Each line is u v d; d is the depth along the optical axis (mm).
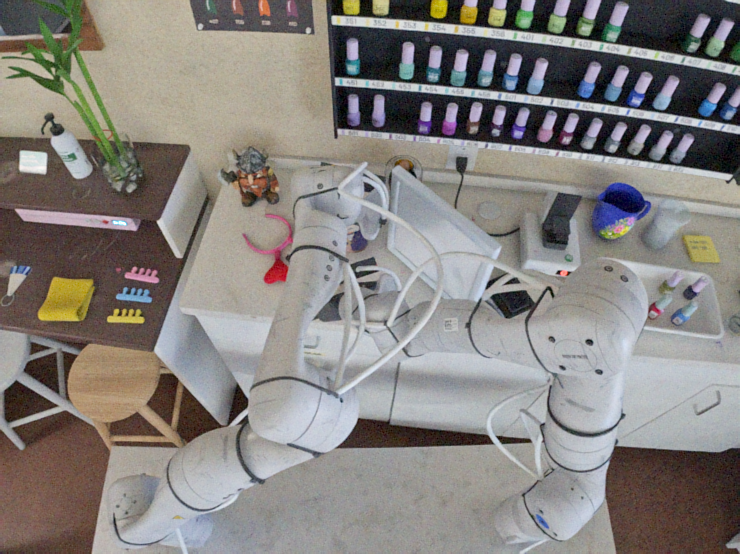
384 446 1774
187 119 1178
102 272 1266
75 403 1390
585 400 555
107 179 1187
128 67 1057
